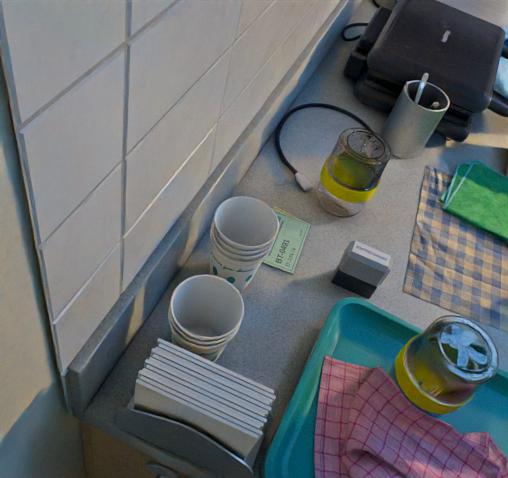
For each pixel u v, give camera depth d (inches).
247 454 20.69
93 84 12.36
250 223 26.95
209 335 25.30
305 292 28.96
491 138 41.53
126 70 13.71
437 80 36.64
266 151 35.21
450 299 30.70
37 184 12.05
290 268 29.58
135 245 20.80
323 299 28.92
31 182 11.78
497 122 43.09
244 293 28.10
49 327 17.07
